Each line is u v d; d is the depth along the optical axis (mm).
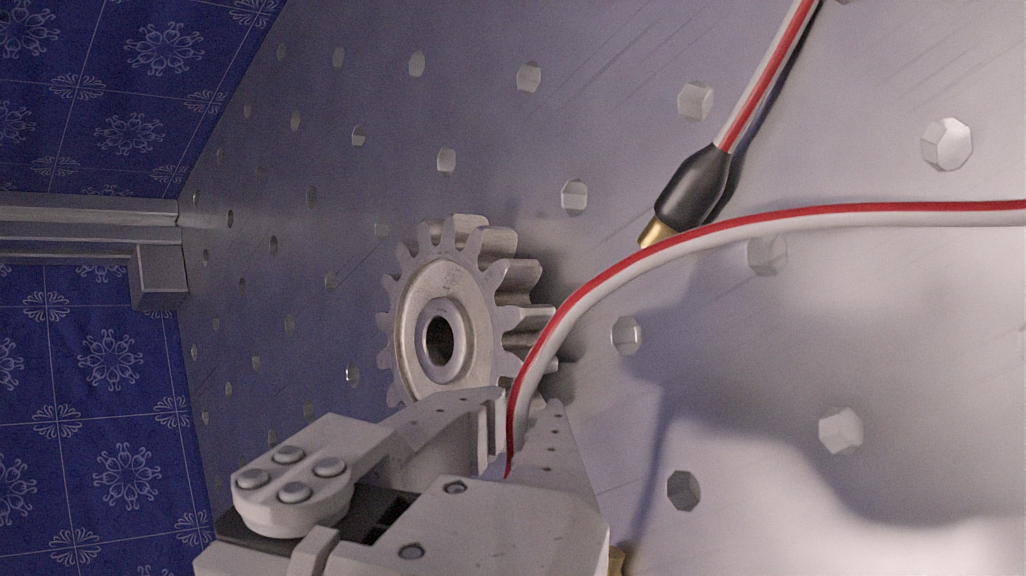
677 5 219
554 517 128
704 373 213
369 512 136
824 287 186
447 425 178
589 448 246
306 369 398
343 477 134
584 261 248
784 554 192
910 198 169
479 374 255
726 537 206
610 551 231
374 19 349
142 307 547
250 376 457
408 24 327
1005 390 152
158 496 500
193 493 517
